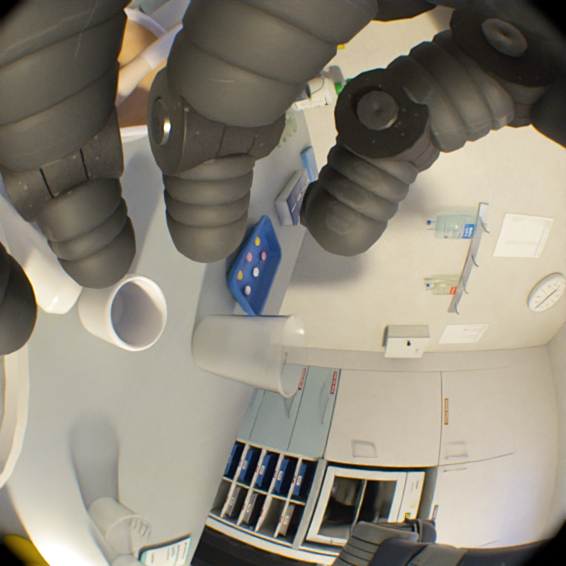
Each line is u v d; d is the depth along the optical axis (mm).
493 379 958
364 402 1224
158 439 150
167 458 154
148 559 80
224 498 1128
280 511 1093
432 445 883
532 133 308
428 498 704
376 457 963
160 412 158
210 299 229
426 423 990
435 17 222
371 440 1045
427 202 664
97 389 111
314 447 1116
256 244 307
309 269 1064
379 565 90
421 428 982
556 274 545
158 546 102
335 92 422
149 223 158
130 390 135
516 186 464
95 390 109
